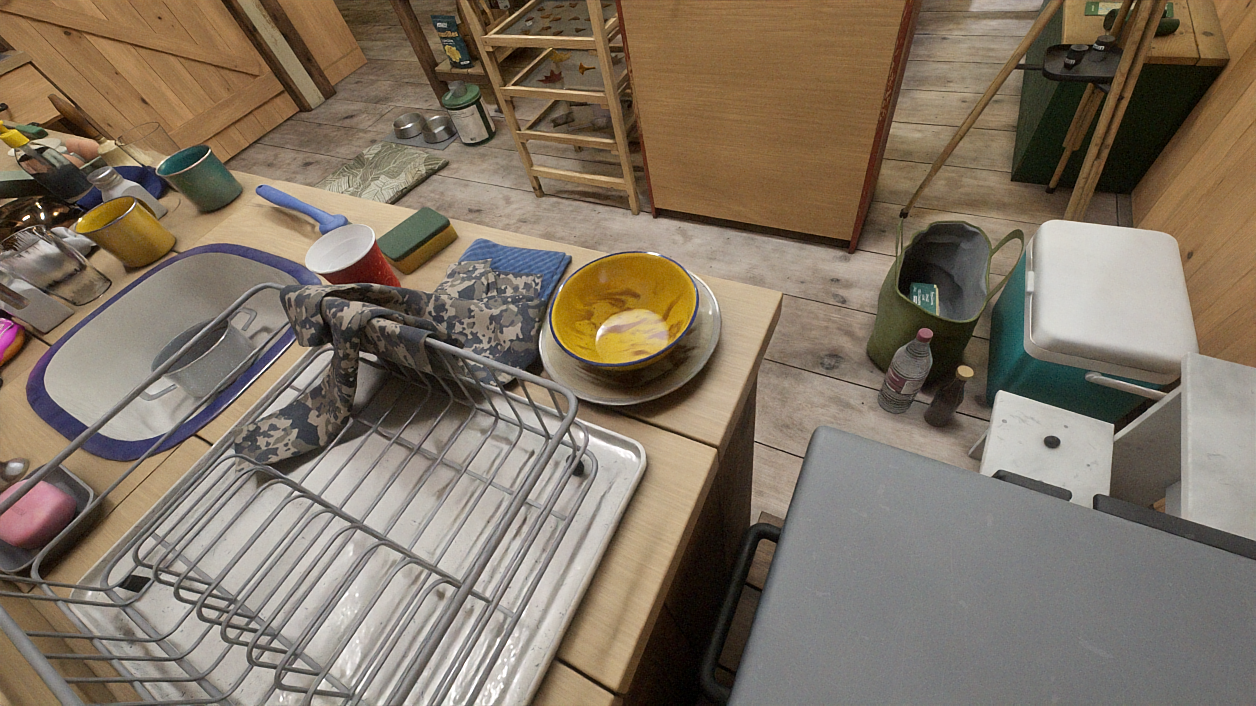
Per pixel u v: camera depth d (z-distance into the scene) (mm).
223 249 793
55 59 2390
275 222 826
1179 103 1486
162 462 557
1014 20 2546
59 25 2374
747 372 498
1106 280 1141
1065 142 1621
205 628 430
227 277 833
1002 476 560
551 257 638
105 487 548
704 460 450
